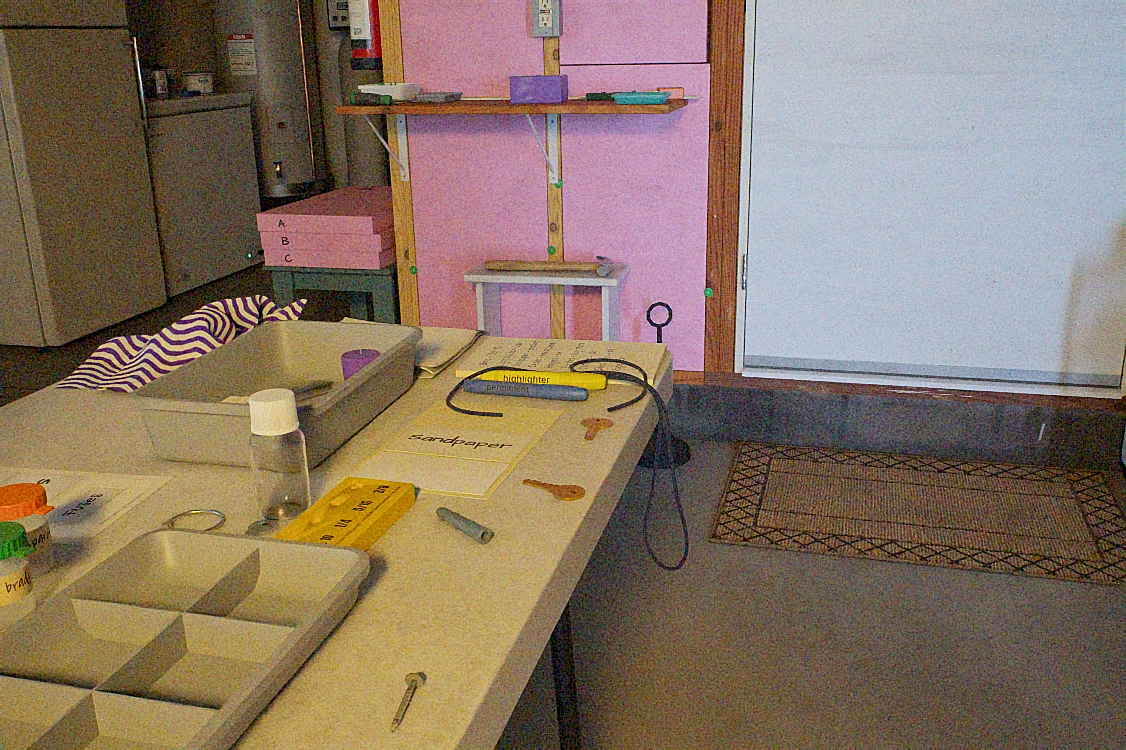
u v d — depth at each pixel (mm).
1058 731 1654
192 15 5537
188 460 854
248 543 653
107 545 719
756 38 2522
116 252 4030
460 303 2938
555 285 2847
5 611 637
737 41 2536
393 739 513
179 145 4502
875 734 1657
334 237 2960
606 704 1745
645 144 2670
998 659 1847
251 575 645
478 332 1205
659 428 1013
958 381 2635
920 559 2186
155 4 5239
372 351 976
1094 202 2440
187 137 4553
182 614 577
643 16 2576
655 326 2655
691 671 1831
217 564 662
